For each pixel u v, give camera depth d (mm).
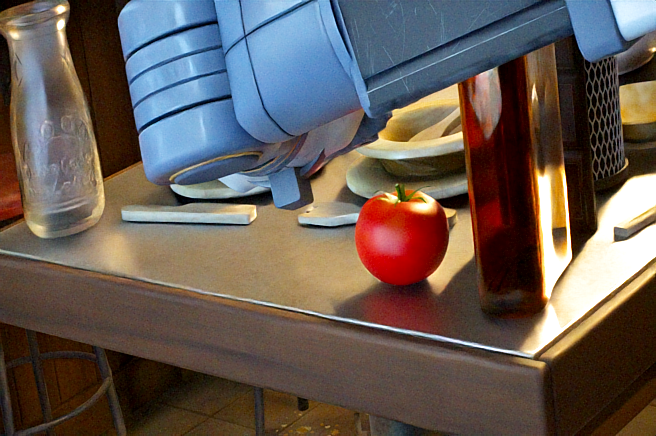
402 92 571
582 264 922
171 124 638
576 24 516
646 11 503
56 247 1126
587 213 963
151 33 641
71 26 3179
